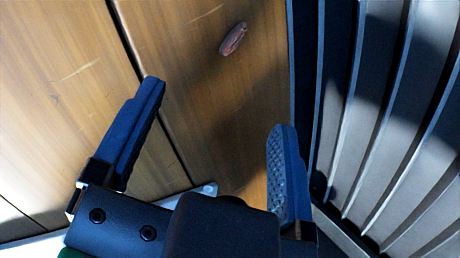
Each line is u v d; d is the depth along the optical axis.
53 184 0.174
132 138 0.087
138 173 0.224
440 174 0.260
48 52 0.126
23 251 0.170
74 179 0.185
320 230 0.620
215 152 0.273
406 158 0.302
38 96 0.135
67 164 0.174
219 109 0.242
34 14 0.108
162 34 0.168
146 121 0.097
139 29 0.156
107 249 0.052
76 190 0.065
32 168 0.155
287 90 0.288
